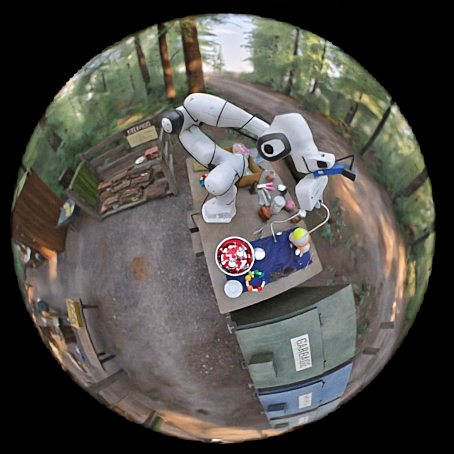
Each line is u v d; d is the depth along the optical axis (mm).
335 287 553
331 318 447
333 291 521
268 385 394
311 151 263
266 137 301
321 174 295
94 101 3113
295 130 244
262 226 841
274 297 1042
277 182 994
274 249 781
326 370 289
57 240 1327
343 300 447
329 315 459
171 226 1860
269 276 718
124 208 1884
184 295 1504
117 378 521
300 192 323
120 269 1572
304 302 614
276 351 491
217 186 504
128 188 1889
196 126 461
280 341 507
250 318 720
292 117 225
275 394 329
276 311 679
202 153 496
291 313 558
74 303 771
